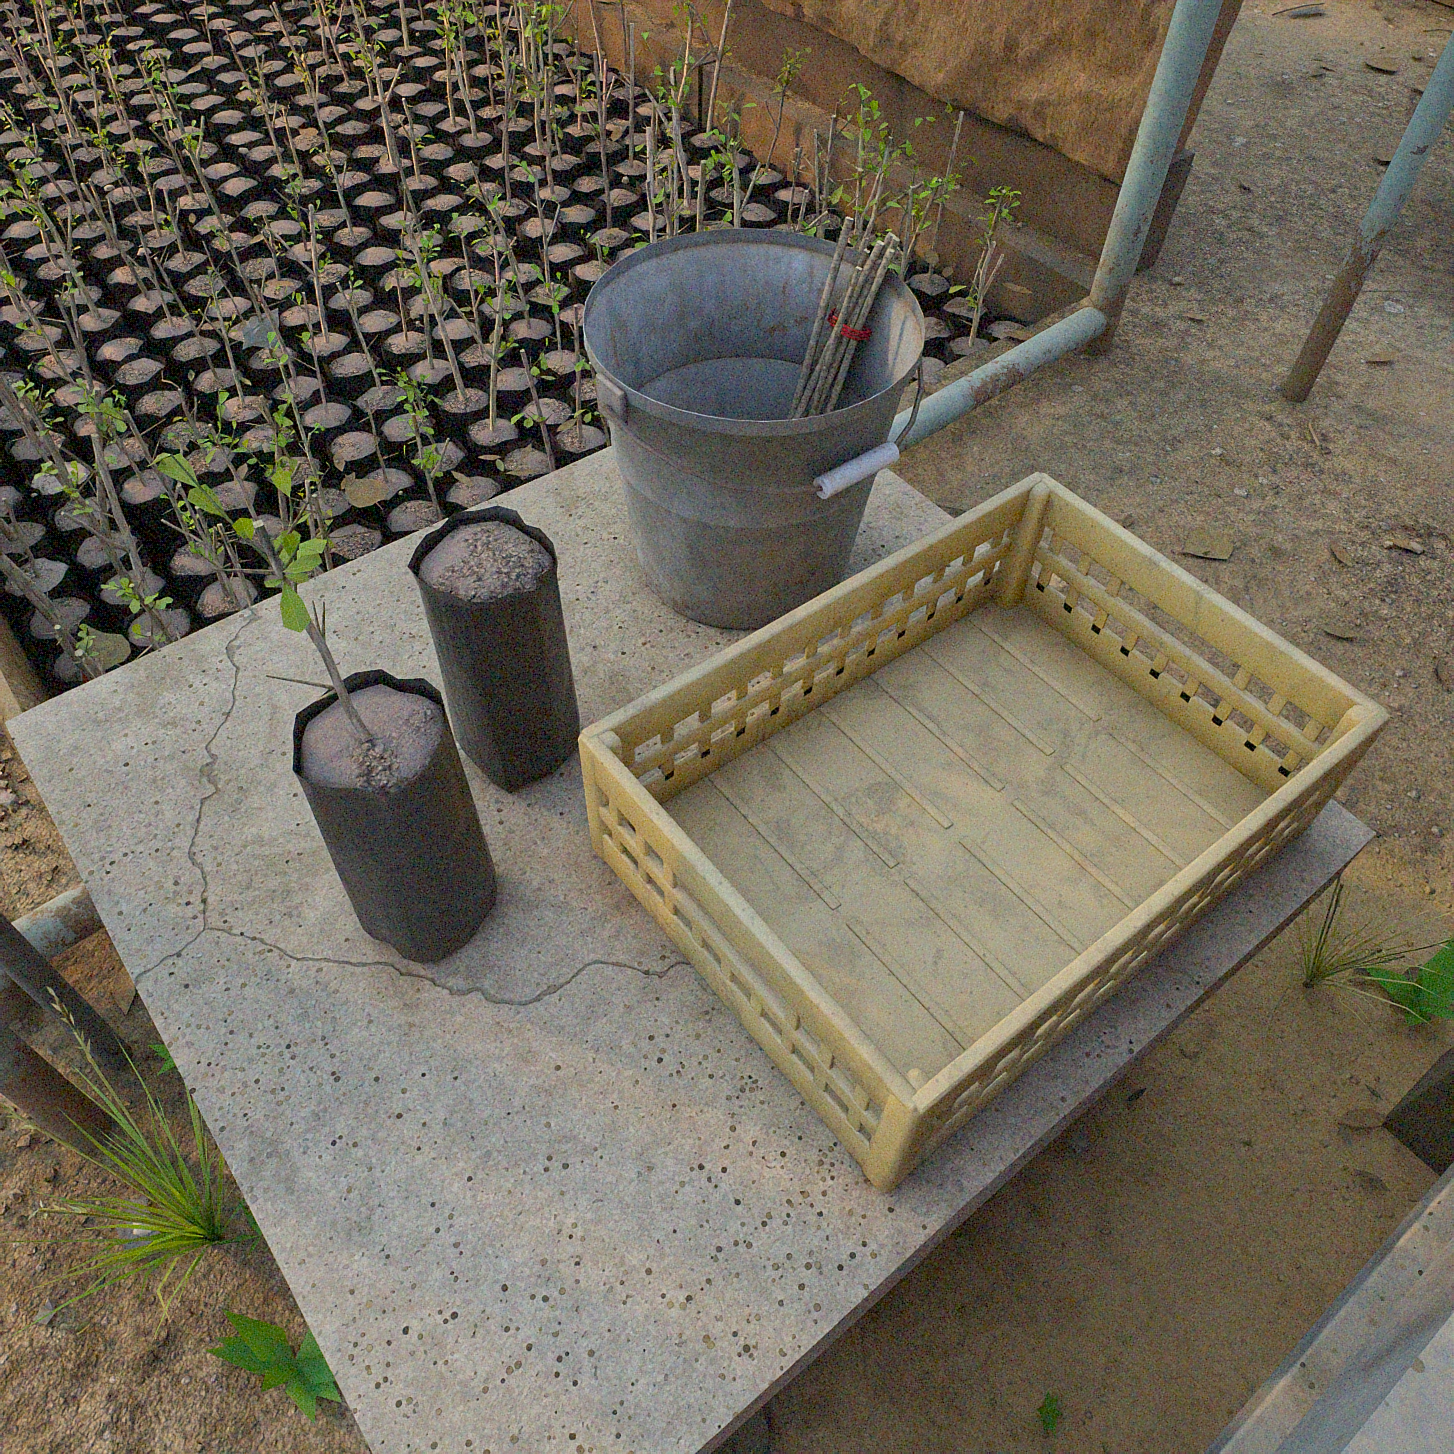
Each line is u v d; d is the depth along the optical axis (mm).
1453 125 2326
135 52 2516
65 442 1692
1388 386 1763
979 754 849
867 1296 631
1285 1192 1011
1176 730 867
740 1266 633
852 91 2226
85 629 1313
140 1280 946
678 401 957
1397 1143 1040
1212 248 2008
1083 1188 1009
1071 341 1704
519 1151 670
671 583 910
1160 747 857
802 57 2287
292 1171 661
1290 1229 992
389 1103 686
